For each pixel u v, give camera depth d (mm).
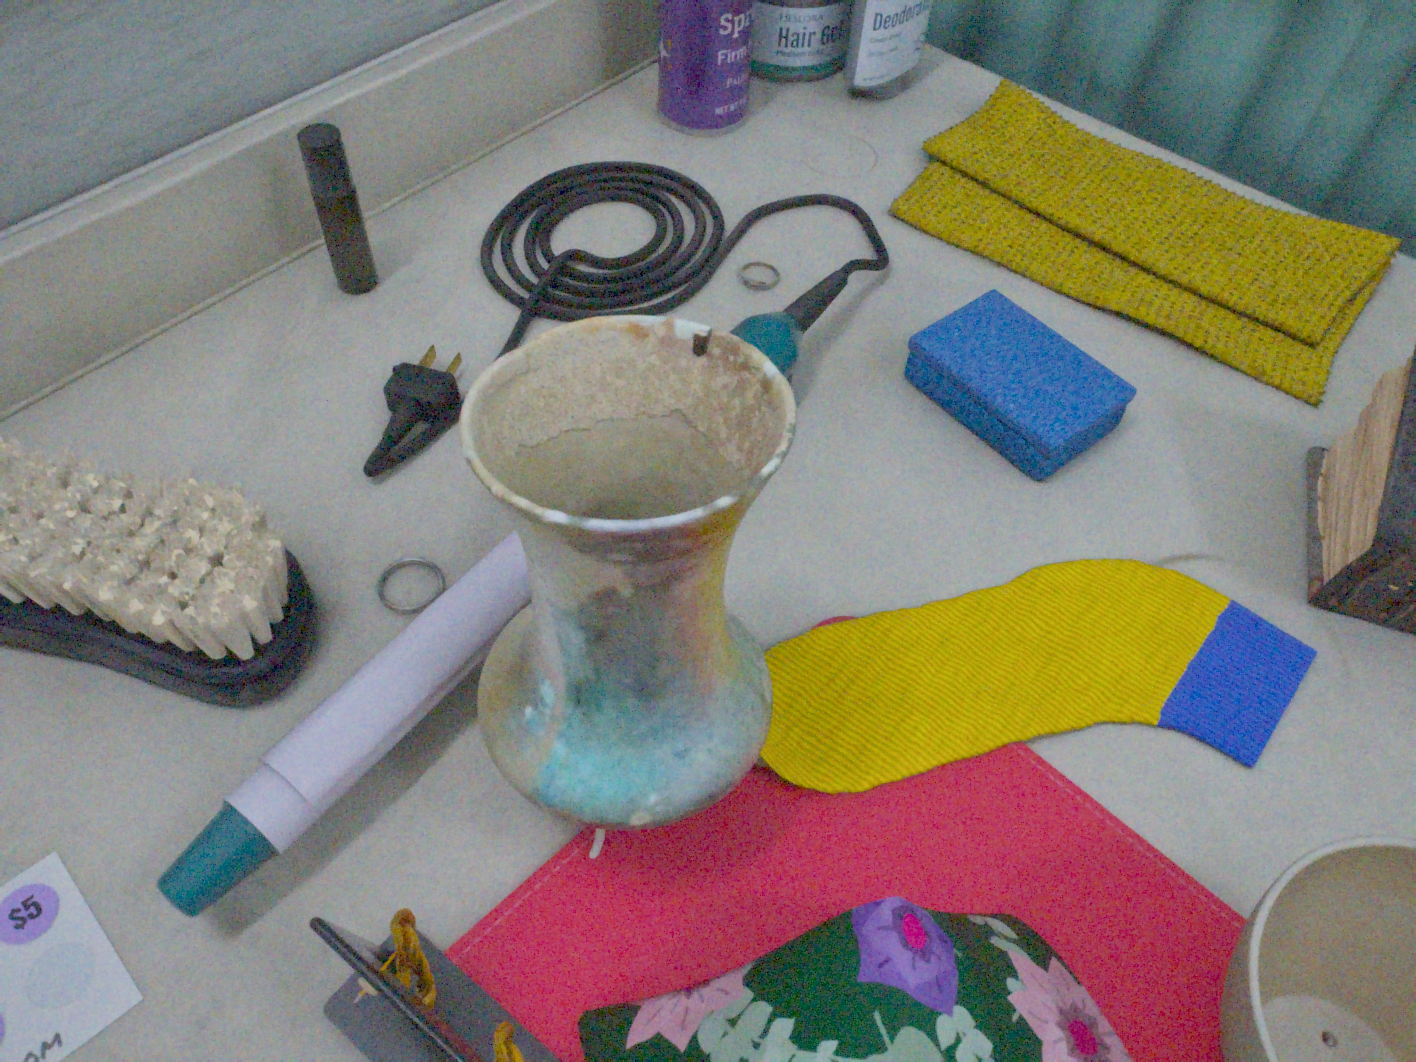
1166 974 341
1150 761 391
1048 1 667
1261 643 420
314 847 358
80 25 424
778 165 608
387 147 549
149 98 461
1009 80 674
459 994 324
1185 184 591
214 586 358
